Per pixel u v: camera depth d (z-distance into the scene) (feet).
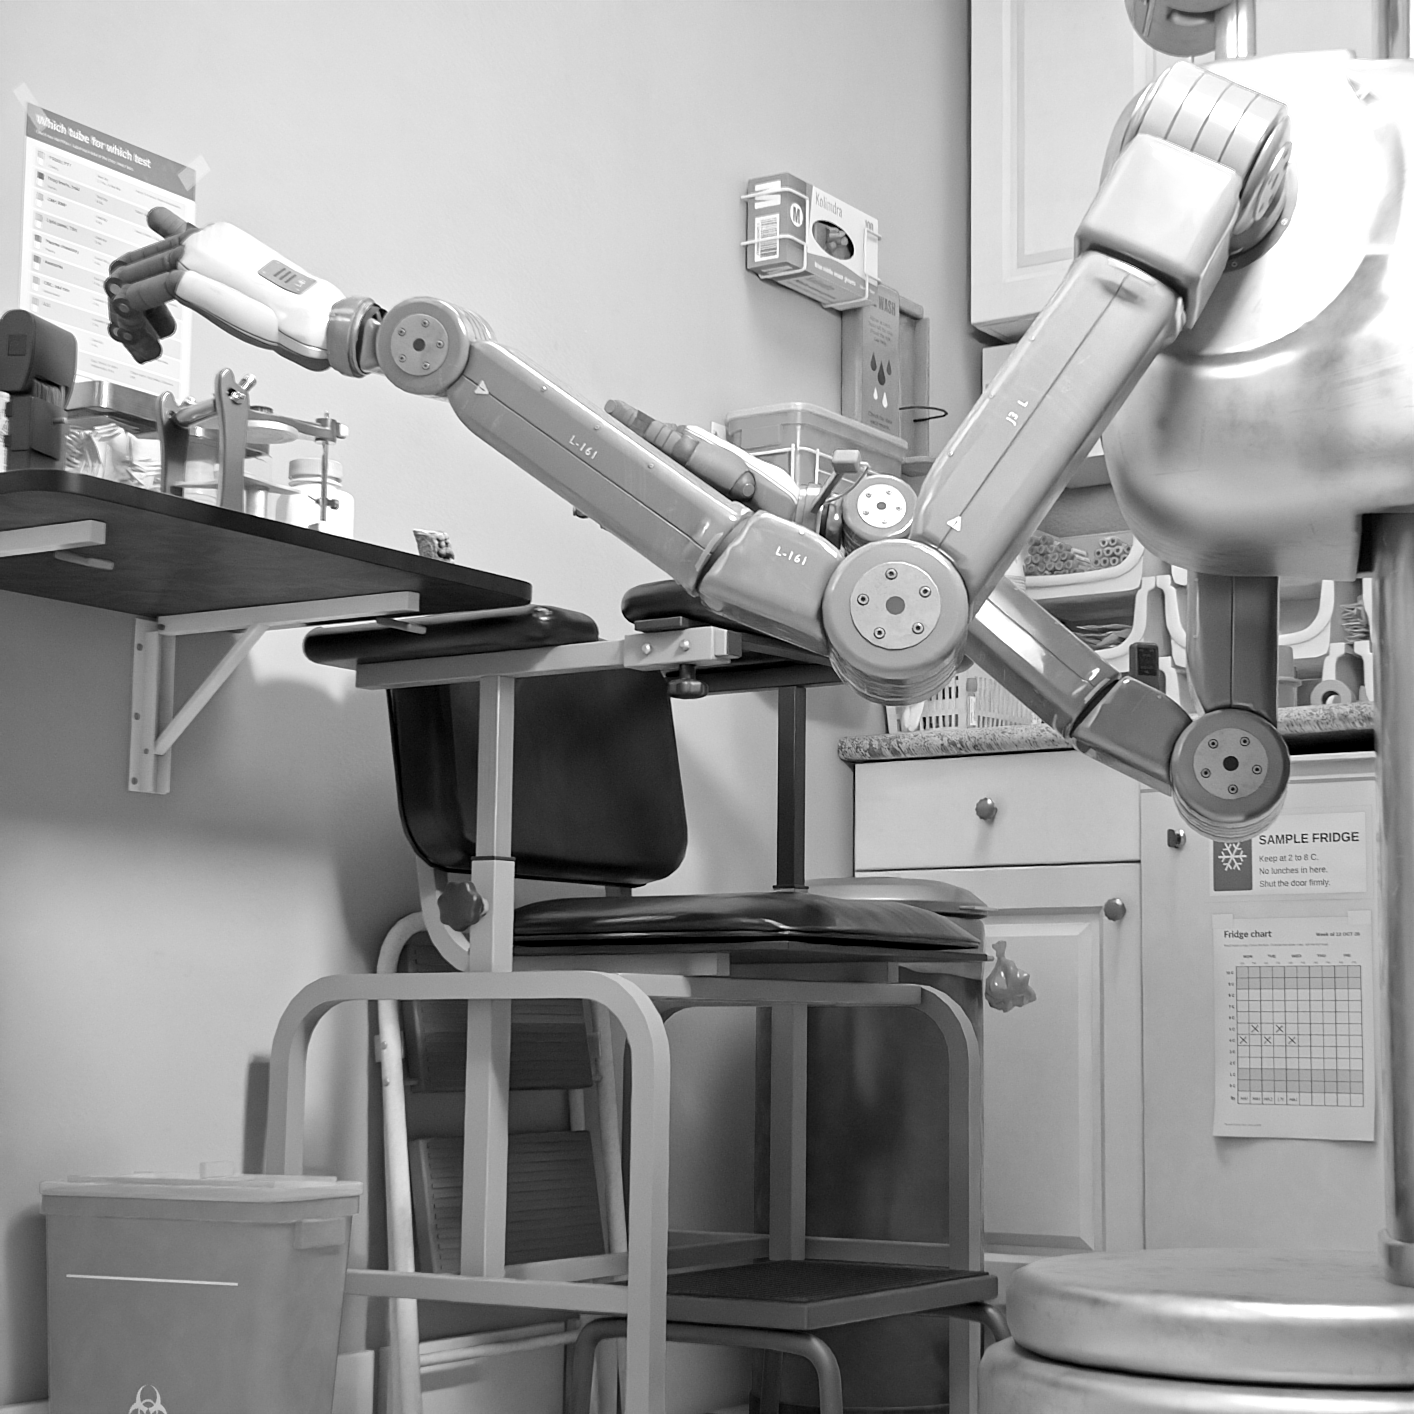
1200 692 8.062
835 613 6.432
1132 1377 6.642
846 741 12.144
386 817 9.473
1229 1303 6.532
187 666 8.687
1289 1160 10.715
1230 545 7.351
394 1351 9.164
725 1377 11.015
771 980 8.796
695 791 11.156
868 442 11.684
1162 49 8.037
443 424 9.880
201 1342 7.554
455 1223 9.339
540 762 9.368
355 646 8.631
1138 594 12.888
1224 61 7.290
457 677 8.560
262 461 9.045
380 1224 9.326
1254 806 7.914
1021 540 6.629
